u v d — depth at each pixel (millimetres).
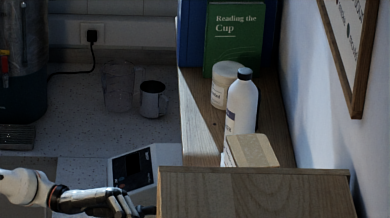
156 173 3352
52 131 3780
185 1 2962
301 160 2638
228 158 2476
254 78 3034
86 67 4148
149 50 4157
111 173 3429
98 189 2599
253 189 1961
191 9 2976
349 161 2080
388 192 1769
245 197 1940
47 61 3768
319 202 1939
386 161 1787
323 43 2379
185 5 2969
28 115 3788
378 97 1854
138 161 3427
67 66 4148
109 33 4063
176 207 1907
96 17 4055
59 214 3402
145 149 3470
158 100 3844
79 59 4162
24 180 2632
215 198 1934
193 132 2797
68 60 4163
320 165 2384
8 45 3616
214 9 2914
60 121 3834
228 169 2008
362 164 1966
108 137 3767
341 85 2067
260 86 3000
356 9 1994
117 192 2587
